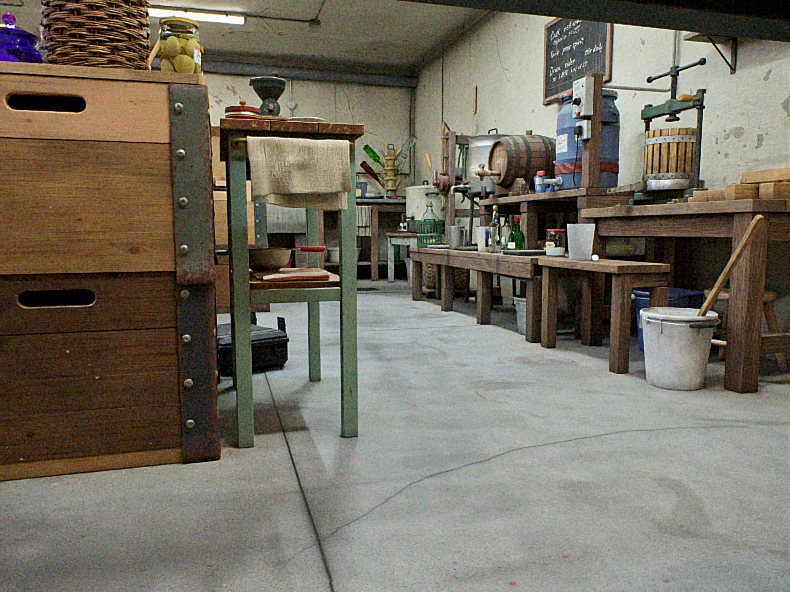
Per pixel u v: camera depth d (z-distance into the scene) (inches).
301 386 80.56
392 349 105.30
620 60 130.01
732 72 101.66
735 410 69.33
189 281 52.11
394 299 180.99
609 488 48.57
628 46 127.33
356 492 47.97
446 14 196.20
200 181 51.73
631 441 59.31
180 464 53.82
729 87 102.69
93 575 36.53
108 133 49.46
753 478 50.43
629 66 127.26
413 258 174.54
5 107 47.24
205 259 52.49
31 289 49.24
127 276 51.16
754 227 67.74
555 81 153.78
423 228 170.39
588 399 73.99
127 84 49.47
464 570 36.94
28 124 47.80
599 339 107.82
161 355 52.63
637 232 95.33
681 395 75.65
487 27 192.12
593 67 138.20
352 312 59.36
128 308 51.44
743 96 100.02
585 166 110.99
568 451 56.69
